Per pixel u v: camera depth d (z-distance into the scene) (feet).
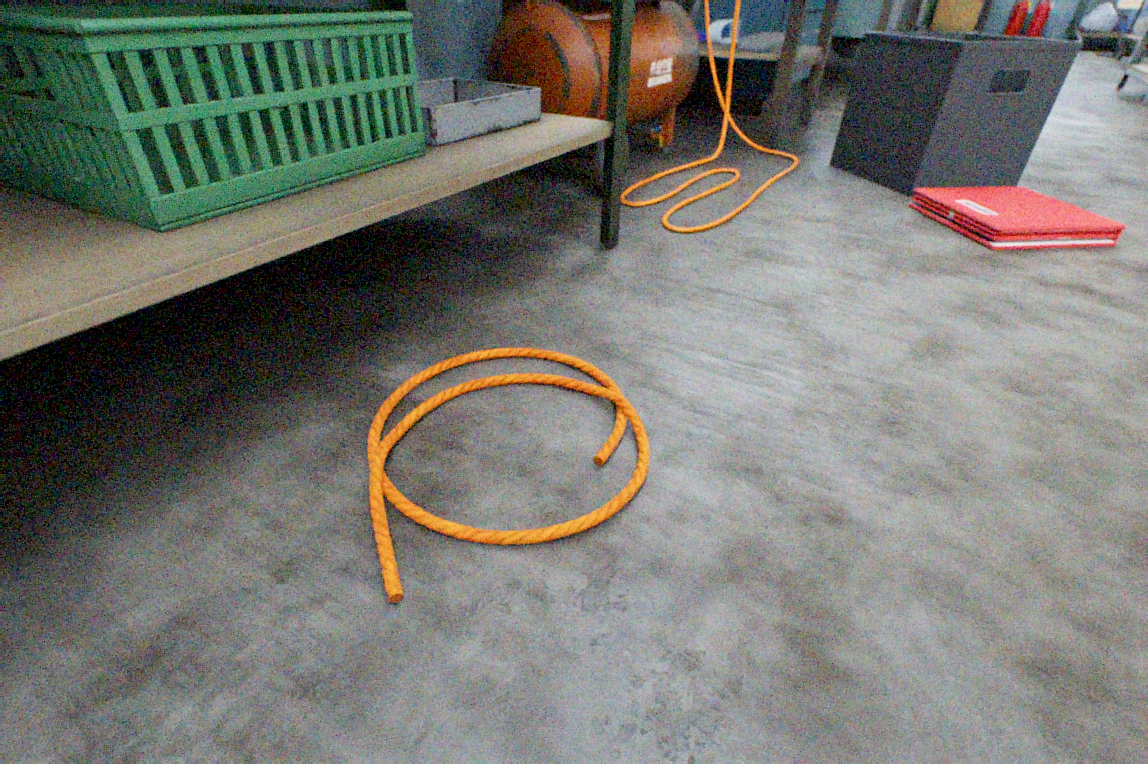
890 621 1.497
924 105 4.437
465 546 1.667
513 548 1.665
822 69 6.783
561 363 2.493
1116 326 2.890
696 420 2.182
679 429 2.135
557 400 2.268
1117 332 2.838
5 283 1.388
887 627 1.483
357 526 1.720
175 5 2.355
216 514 1.746
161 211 1.661
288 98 1.899
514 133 2.943
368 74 2.153
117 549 1.631
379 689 1.324
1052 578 1.620
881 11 8.302
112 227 1.715
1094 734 1.278
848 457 2.026
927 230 4.023
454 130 2.716
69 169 1.765
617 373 2.437
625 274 3.289
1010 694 1.347
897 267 3.460
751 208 4.350
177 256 1.546
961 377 2.470
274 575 1.571
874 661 1.406
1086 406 2.313
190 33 1.595
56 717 1.258
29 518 1.717
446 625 1.460
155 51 1.538
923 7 12.813
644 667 1.381
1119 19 18.286
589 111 4.080
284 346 2.560
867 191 4.796
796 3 5.252
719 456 2.015
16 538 1.655
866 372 2.486
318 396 2.256
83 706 1.278
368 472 1.911
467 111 2.744
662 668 1.380
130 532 1.682
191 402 2.206
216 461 1.938
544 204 4.324
